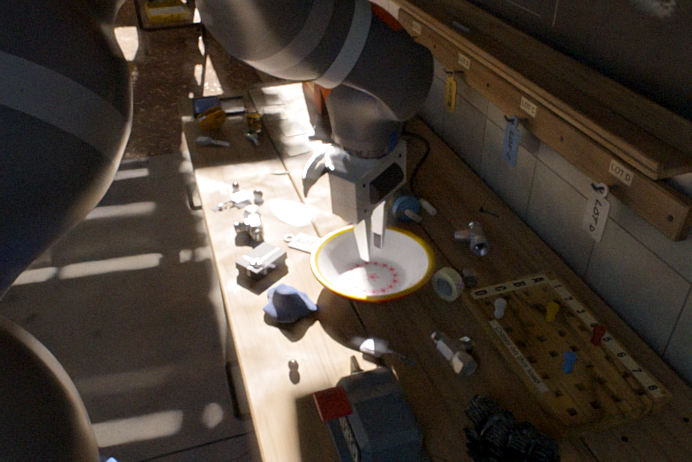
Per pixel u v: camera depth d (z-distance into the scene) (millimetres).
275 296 1016
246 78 4282
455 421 843
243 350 957
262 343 969
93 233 2742
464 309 1029
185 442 1838
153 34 5131
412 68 741
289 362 916
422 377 908
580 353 901
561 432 804
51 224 426
